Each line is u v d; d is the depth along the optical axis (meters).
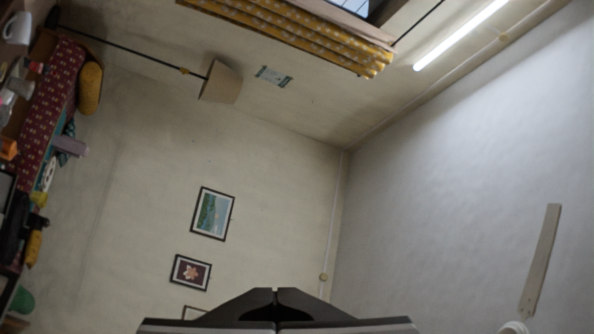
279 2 2.639
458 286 2.502
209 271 3.505
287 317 0.182
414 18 2.737
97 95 3.107
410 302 2.856
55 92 2.660
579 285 1.729
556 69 2.274
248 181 3.920
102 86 3.649
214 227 3.653
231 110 4.080
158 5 3.012
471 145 2.828
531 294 1.664
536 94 2.388
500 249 2.298
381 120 3.845
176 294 3.351
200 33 3.229
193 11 3.026
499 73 2.760
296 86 3.629
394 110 3.679
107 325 3.047
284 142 4.192
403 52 3.042
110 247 3.261
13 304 2.195
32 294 2.877
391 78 3.321
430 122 3.355
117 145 3.547
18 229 2.037
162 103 3.830
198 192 3.705
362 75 3.140
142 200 3.490
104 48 3.555
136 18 3.166
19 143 2.458
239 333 0.132
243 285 3.594
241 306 0.180
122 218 3.376
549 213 1.731
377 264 3.378
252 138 4.073
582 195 1.884
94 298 3.077
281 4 2.642
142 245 3.372
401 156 3.585
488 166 2.615
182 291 3.379
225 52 3.387
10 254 1.988
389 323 0.138
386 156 3.801
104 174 3.426
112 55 3.631
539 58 2.431
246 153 4.000
